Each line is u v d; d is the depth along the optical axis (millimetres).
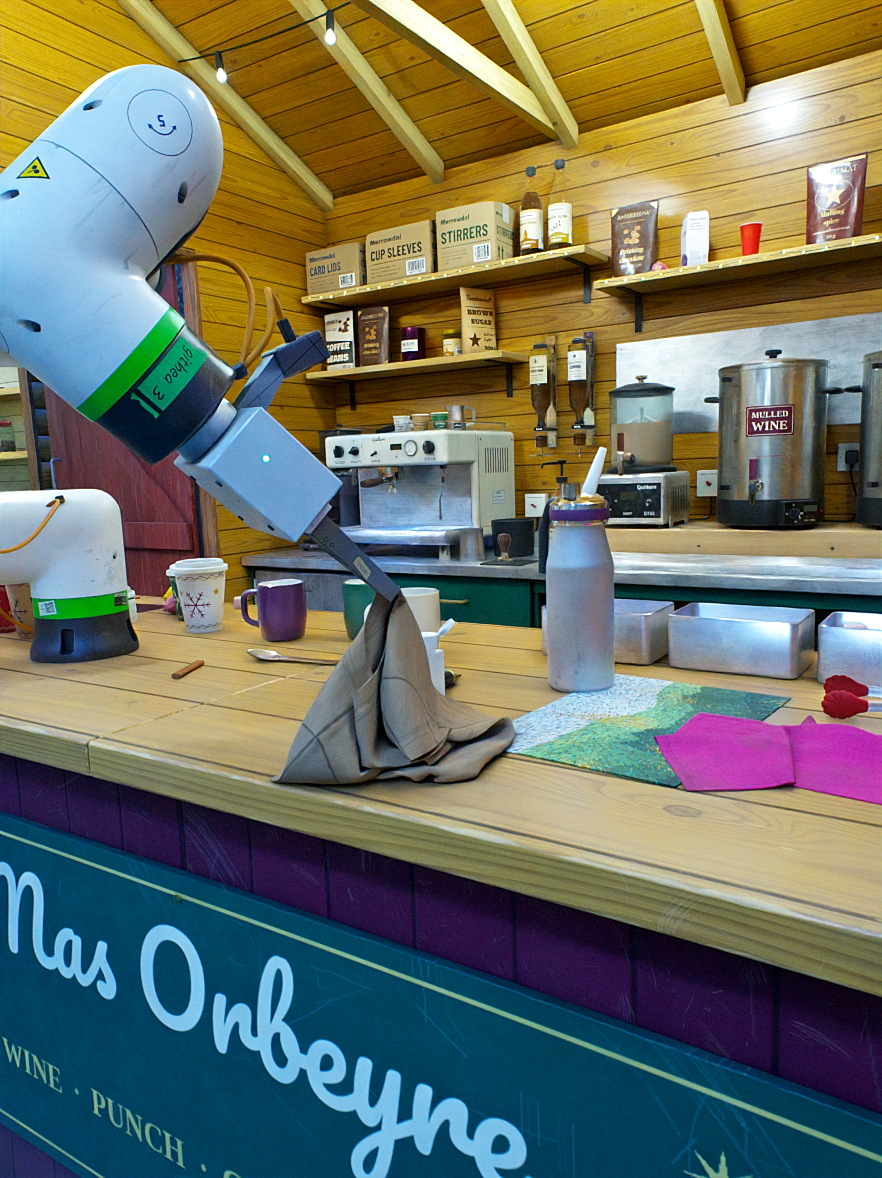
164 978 1042
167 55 2940
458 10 2627
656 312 2920
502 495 3175
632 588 2478
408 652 764
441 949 813
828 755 759
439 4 2619
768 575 2281
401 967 827
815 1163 631
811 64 2593
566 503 978
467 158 3237
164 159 599
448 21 2671
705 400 2621
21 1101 1276
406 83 2940
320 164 3429
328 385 3693
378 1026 855
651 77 2734
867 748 752
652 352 2942
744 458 2489
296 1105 940
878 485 2331
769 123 2656
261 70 3011
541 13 2584
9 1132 1335
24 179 566
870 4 2386
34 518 1236
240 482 632
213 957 985
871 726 851
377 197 3467
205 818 978
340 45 2766
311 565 3119
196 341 634
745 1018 657
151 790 844
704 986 671
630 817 653
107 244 585
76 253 572
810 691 981
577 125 2973
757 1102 648
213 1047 1008
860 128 2530
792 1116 635
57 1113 1224
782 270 2667
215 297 3154
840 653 989
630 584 2479
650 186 2874
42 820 1167
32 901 1185
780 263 2568
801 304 2675
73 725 951
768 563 2317
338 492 3463
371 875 849
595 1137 732
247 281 697
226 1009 985
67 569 1261
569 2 2533
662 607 1208
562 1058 739
